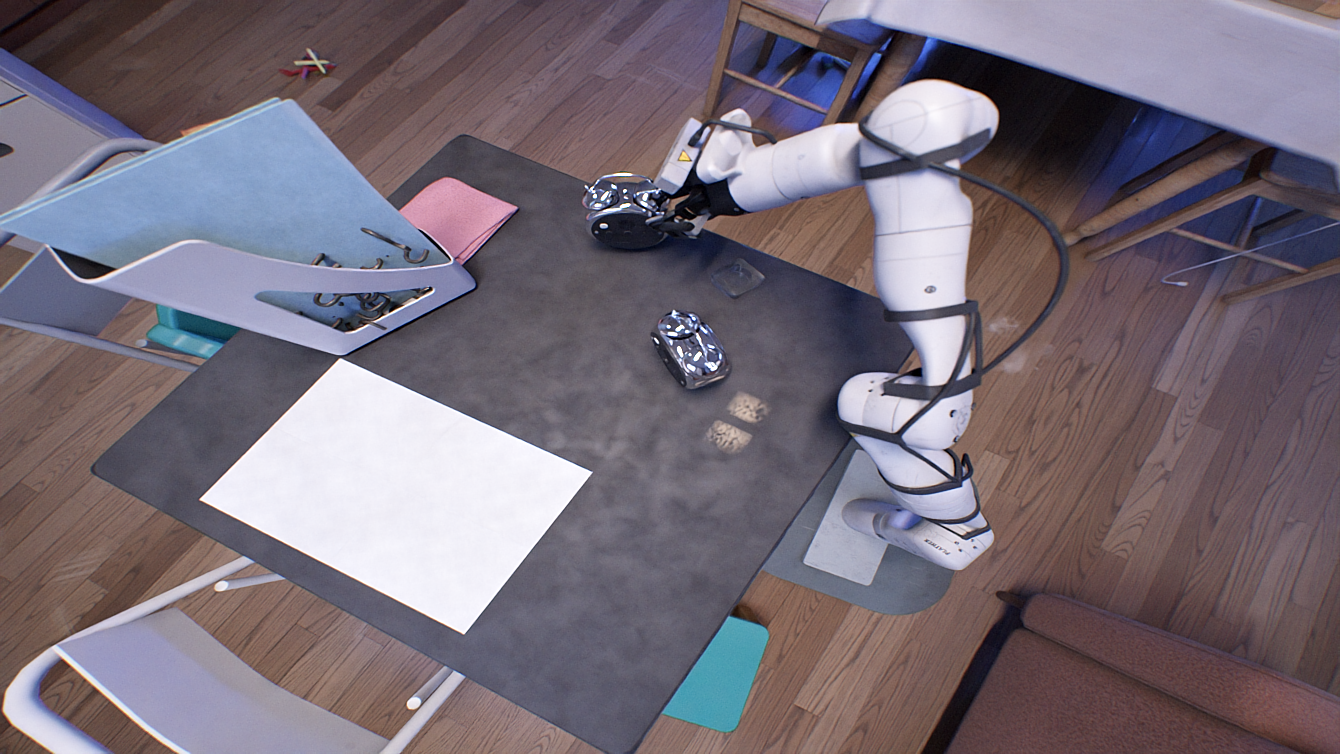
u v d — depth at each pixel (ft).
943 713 3.749
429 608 1.817
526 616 1.811
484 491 1.935
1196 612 3.947
